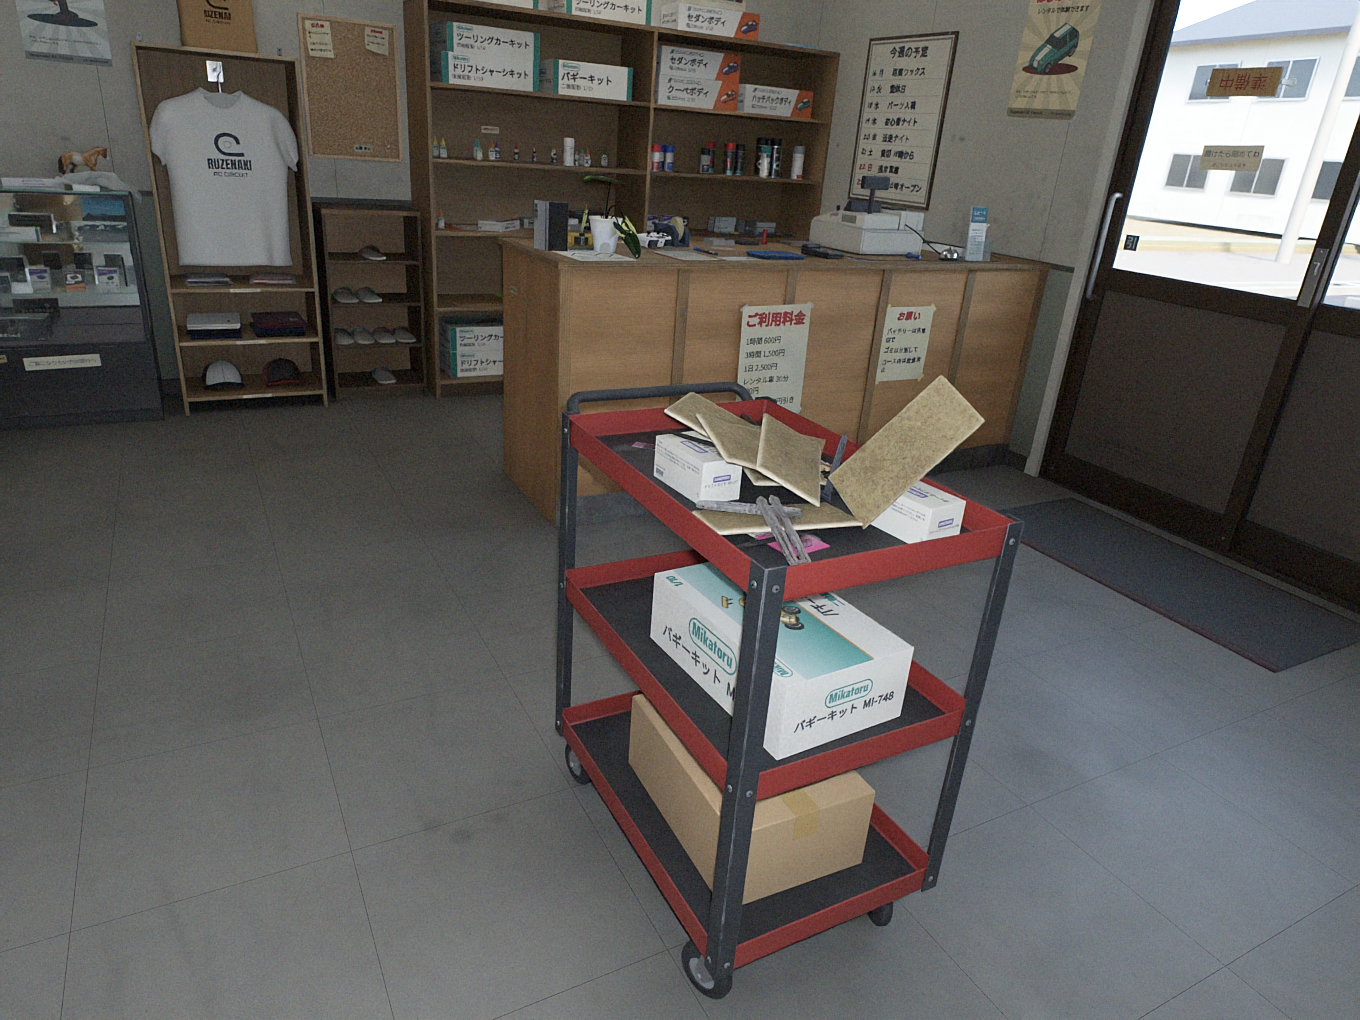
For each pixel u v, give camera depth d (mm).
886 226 3581
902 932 1599
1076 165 3629
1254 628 2783
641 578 1798
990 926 1626
